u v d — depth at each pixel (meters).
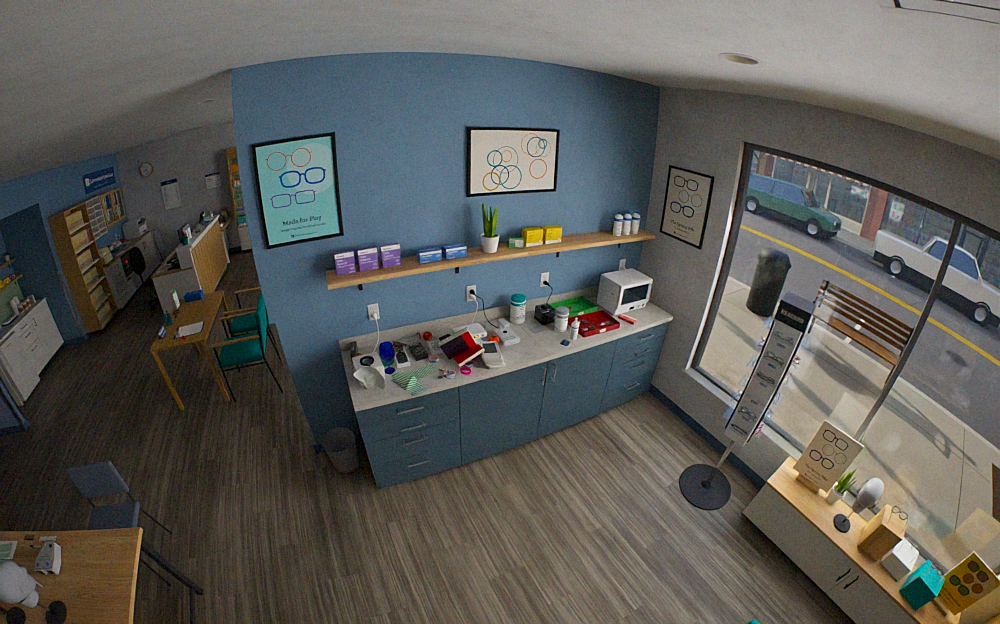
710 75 1.590
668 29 0.973
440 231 2.335
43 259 2.938
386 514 2.257
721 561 1.763
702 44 1.048
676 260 2.836
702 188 2.424
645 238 2.823
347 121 1.804
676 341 2.984
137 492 1.965
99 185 4.288
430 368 2.261
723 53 1.081
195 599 1.403
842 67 0.698
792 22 0.564
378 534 2.109
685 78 1.877
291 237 1.945
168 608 1.275
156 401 2.931
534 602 1.710
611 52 1.541
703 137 2.292
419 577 1.854
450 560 1.973
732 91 1.901
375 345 2.469
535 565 1.938
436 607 1.680
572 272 2.945
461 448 2.482
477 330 2.416
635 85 2.405
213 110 3.044
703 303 2.653
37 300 3.010
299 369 2.327
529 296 2.868
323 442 2.489
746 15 0.641
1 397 1.755
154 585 1.372
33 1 0.190
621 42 1.300
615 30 1.125
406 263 2.214
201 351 3.786
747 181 2.155
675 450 2.708
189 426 2.727
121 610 0.750
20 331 2.479
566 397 2.711
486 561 1.972
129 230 5.281
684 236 2.695
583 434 2.946
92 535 0.994
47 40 0.330
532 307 2.905
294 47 1.283
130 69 0.825
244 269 6.057
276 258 1.965
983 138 0.463
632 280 2.801
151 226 5.835
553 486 2.494
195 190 6.039
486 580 1.852
